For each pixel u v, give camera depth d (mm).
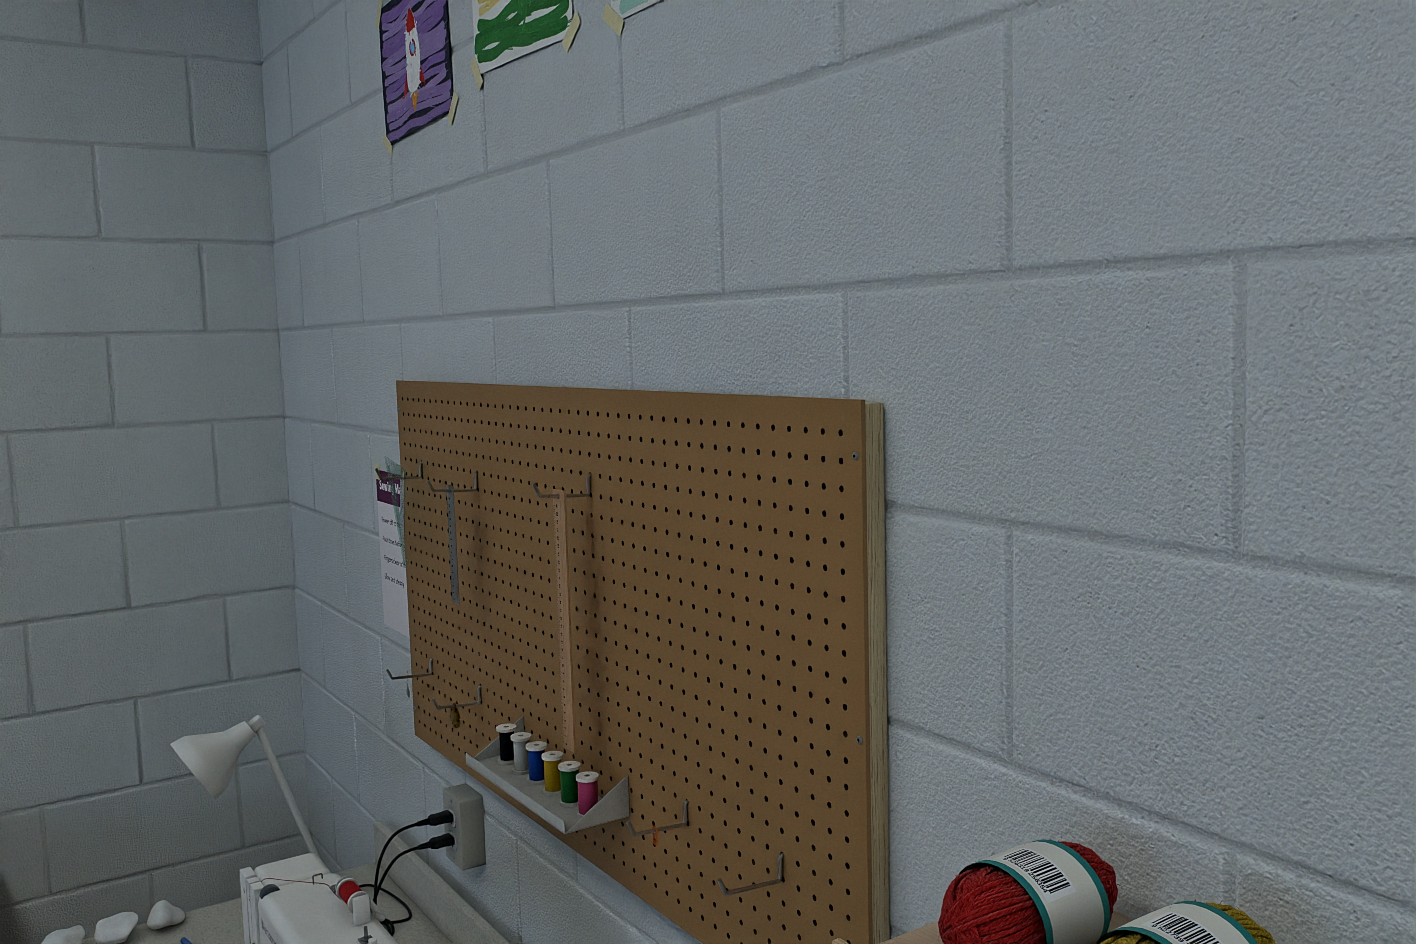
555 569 1606
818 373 1166
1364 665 745
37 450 2541
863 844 1114
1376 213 718
